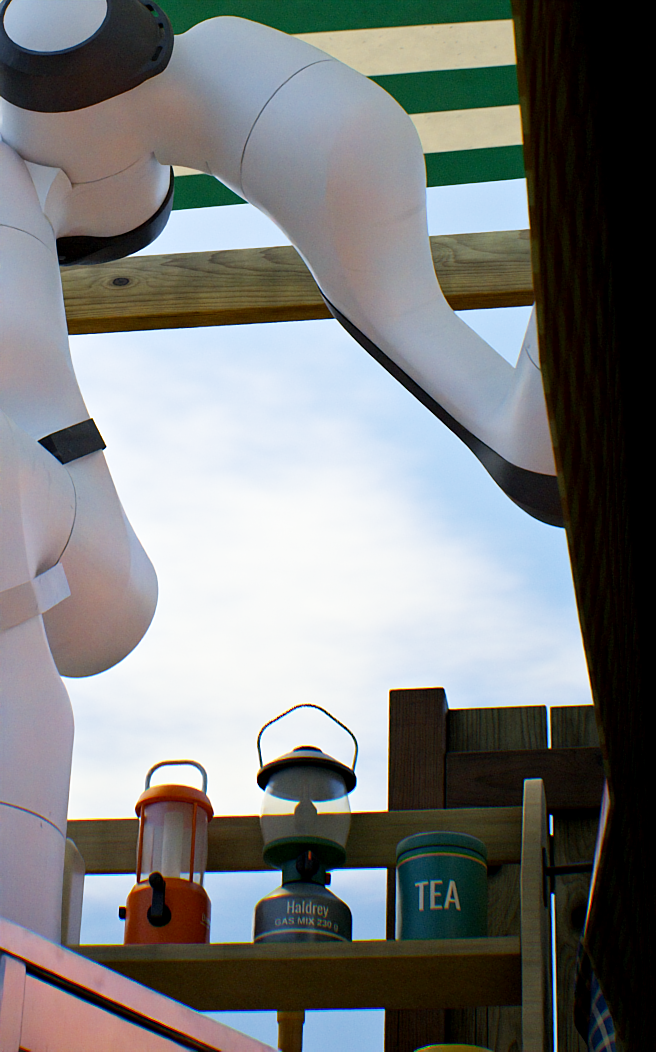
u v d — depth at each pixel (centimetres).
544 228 59.5
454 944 253.7
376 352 160.0
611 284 76.3
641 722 100.0
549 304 60.8
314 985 262.4
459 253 310.6
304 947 256.8
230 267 316.4
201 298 314.5
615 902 93.9
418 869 262.7
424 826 278.0
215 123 161.9
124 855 283.2
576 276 66.9
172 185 171.9
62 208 164.4
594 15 69.3
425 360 157.5
